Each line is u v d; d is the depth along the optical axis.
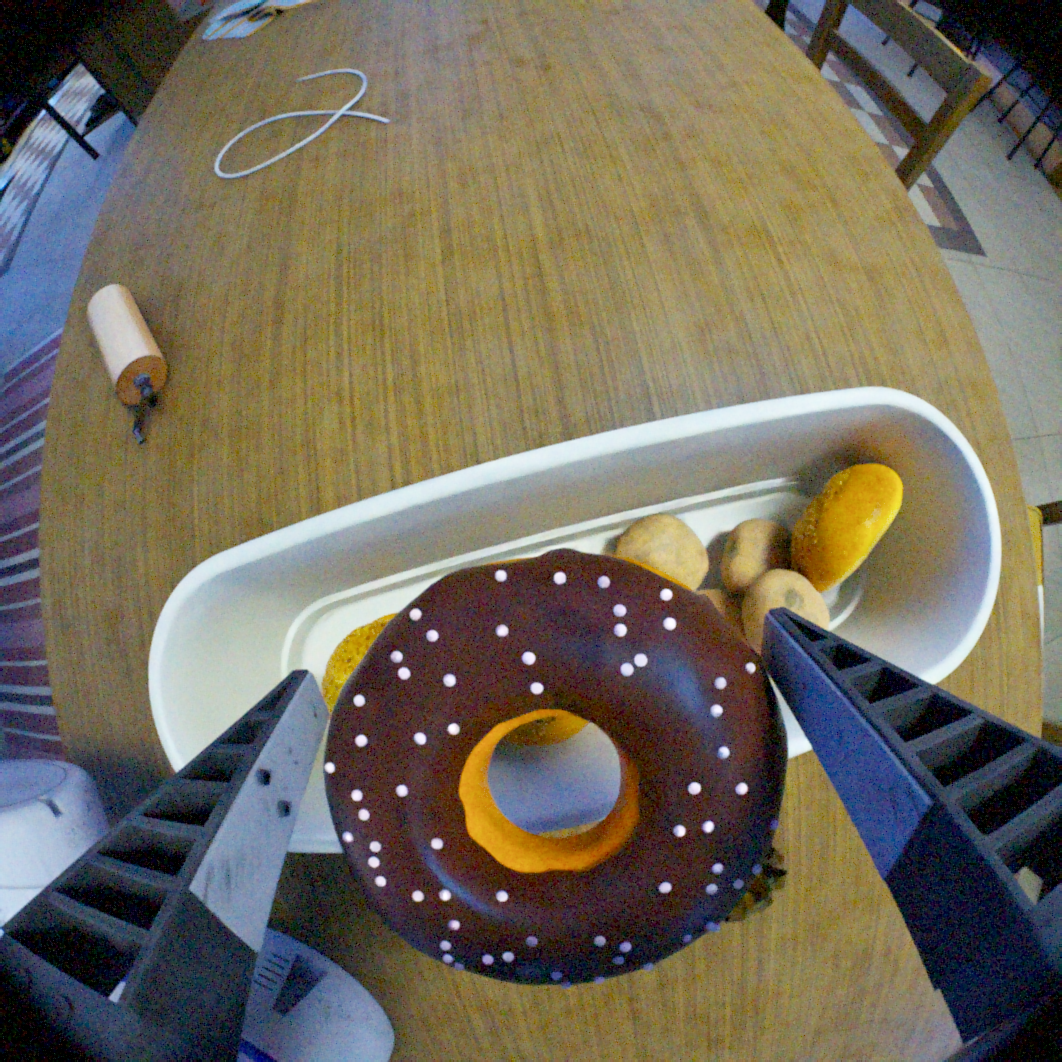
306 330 0.338
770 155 0.341
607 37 0.368
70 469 0.340
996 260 1.111
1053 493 1.022
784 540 0.254
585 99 0.355
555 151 0.347
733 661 0.092
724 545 0.294
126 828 0.056
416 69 0.372
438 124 0.357
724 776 0.084
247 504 0.325
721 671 0.090
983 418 0.308
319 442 0.327
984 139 1.185
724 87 0.353
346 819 0.091
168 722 0.182
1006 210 1.135
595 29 0.371
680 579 0.255
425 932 0.084
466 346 0.329
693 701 0.086
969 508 0.184
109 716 0.314
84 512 0.334
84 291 0.365
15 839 0.093
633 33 0.369
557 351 0.326
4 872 0.081
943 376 0.313
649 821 0.090
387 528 0.198
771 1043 0.257
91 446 0.341
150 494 0.331
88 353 0.353
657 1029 0.268
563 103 0.355
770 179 0.337
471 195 0.345
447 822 0.093
